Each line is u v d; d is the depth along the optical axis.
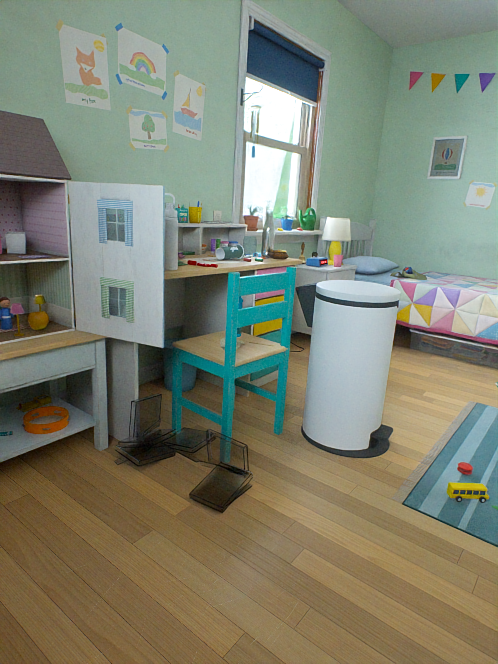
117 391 1.830
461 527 1.476
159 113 2.213
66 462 1.710
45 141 1.536
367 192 4.257
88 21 1.850
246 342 1.927
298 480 1.681
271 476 1.696
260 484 1.643
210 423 2.079
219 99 2.510
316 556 1.319
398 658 1.035
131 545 1.319
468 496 1.611
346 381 1.801
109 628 1.064
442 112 3.891
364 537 1.408
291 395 2.447
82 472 1.653
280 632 1.078
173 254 1.789
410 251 4.263
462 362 3.196
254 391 2.073
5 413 1.794
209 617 1.106
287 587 1.206
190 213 2.400
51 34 1.749
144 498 1.529
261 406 2.289
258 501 1.548
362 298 1.706
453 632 1.108
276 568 1.266
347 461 1.830
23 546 1.294
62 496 1.516
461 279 3.705
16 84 1.687
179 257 2.214
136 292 1.519
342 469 1.771
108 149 2.037
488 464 1.867
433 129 3.958
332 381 1.825
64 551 1.284
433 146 3.963
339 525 1.454
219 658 1.009
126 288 1.526
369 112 3.949
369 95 3.883
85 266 1.586
